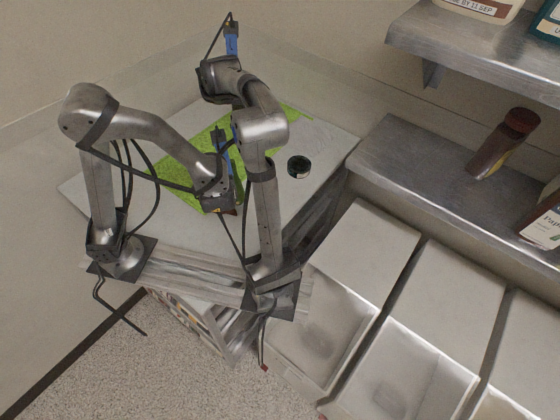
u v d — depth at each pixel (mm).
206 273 825
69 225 1122
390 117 1049
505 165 941
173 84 1170
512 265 1167
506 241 776
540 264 754
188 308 987
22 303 1133
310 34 1060
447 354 1025
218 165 577
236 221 935
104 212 618
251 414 1478
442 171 910
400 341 1367
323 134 1182
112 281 1488
